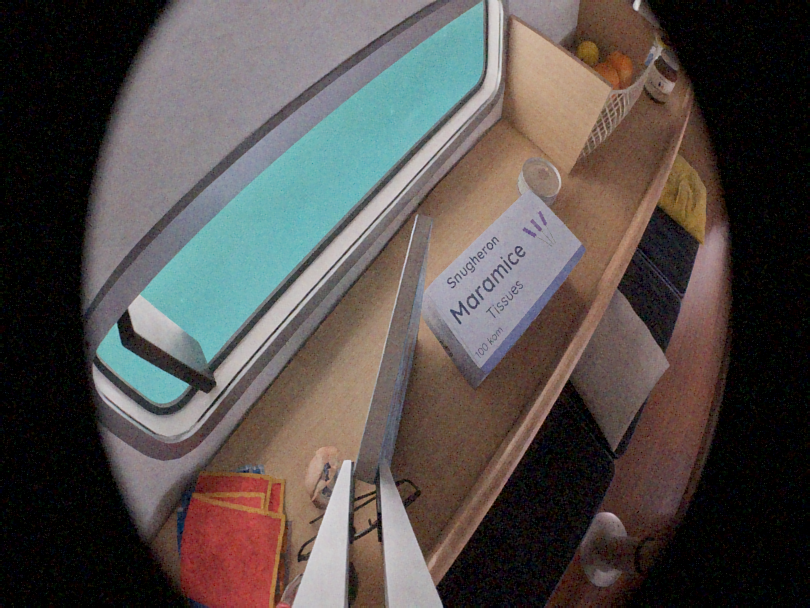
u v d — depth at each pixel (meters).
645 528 1.095
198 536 0.283
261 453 0.348
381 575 0.305
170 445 0.284
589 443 0.833
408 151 0.458
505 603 0.679
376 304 0.425
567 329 0.417
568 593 1.021
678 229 1.142
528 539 0.736
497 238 0.397
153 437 0.265
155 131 0.191
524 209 0.417
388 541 0.121
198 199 0.230
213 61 0.203
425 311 0.393
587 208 0.502
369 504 0.332
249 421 0.361
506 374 0.392
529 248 0.393
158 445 0.272
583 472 0.800
